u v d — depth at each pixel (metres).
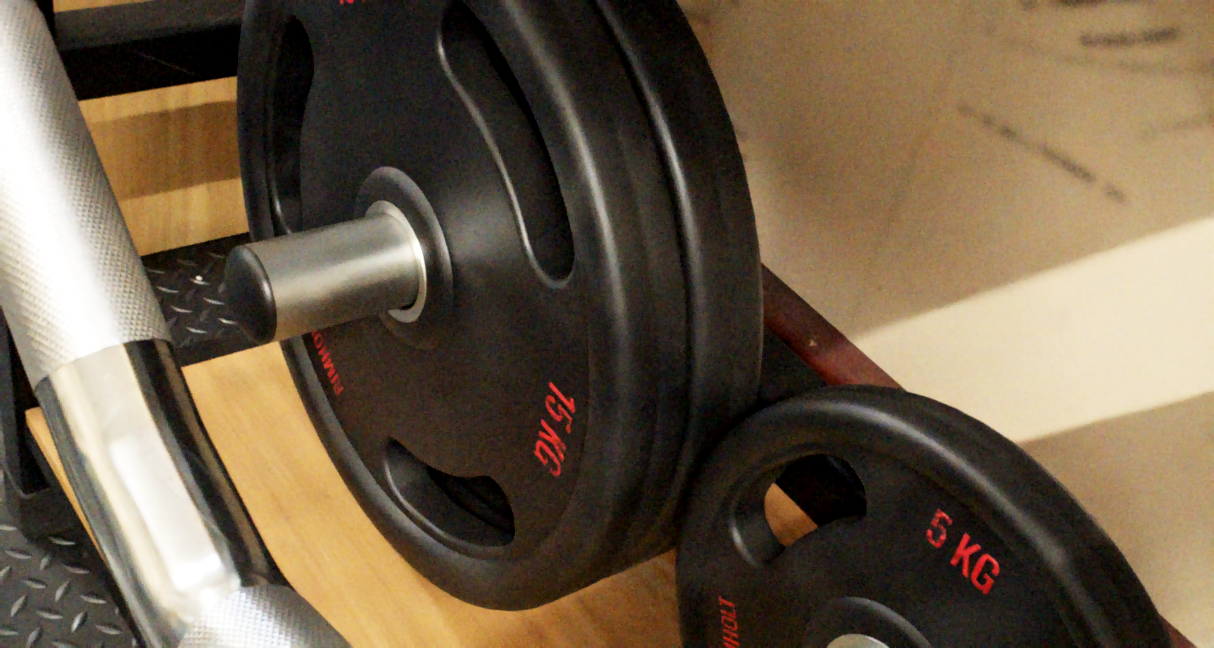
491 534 0.774
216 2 0.862
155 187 1.236
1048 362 0.911
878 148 0.981
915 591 0.538
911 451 0.514
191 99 1.203
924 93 0.937
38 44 0.297
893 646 0.551
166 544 0.262
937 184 0.947
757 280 0.628
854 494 0.638
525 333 0.658
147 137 1.200
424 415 0.763
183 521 0.265
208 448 0.280
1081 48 0.834
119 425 0.273
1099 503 0.907
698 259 0.608
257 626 0.246
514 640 0.863
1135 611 0.474
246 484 0.919
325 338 0.843
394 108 0.703
